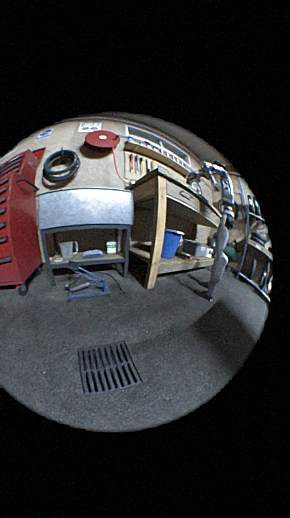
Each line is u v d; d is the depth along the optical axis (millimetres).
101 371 257
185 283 831
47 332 384
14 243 436
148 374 235
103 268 1103
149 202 697
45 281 818
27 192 441
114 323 484
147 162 687
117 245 1064
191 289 736
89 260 778
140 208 1026
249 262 643
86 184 762
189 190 453
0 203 244
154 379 209
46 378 175
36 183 571
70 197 508
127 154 625
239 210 562
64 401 104
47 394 107
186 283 830
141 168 755
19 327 351
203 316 450
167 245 722
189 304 573
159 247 616
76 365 267
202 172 284
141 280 886
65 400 110
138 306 598
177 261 734
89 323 476
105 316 526
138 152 619
